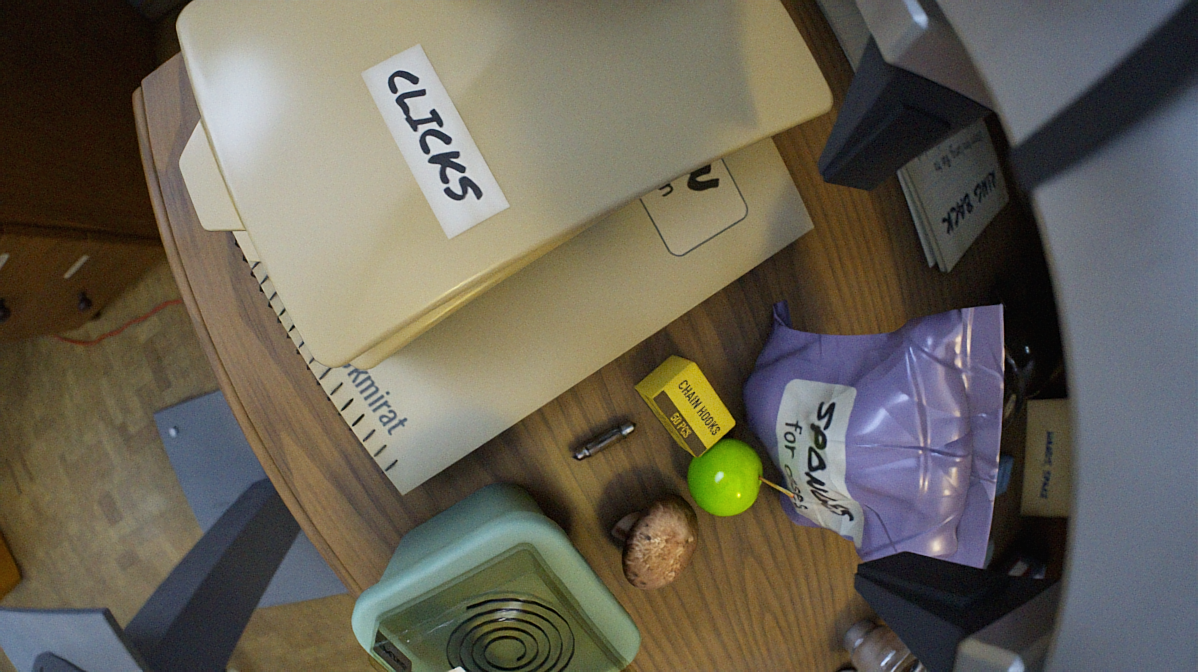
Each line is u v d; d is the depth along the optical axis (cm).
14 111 17.6
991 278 29.2
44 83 22.6
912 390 14.2
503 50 10.4
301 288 10.0
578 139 11.3
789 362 20.4
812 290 24.1
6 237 20.1
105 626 16.2
